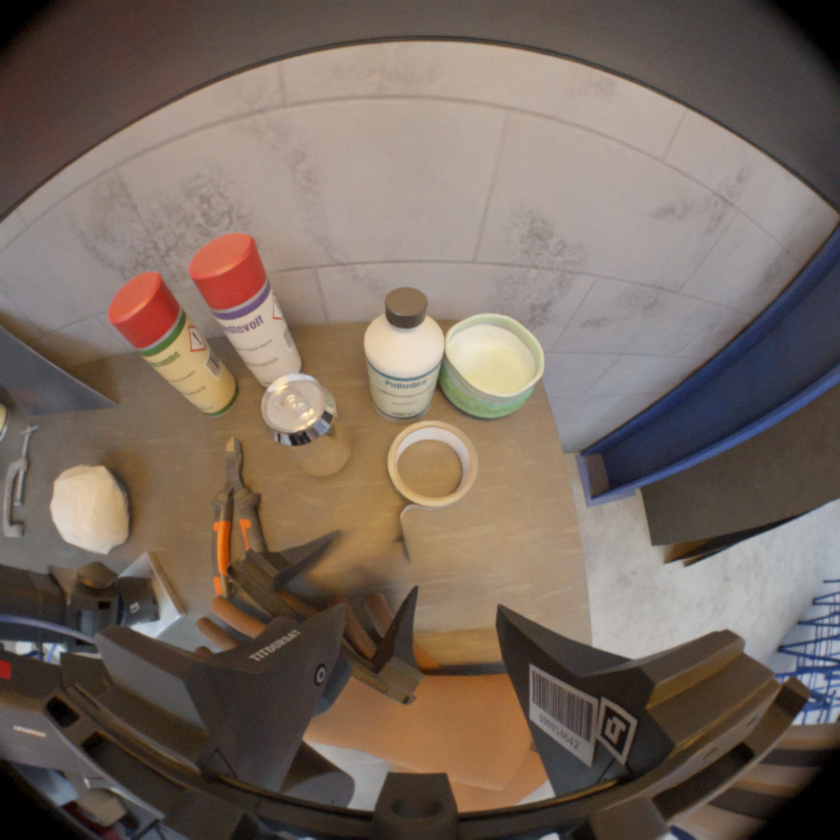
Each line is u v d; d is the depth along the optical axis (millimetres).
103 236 213
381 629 243
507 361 394
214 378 311
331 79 150
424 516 321
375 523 315
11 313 216
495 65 142
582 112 172
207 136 168
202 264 204
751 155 130
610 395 767
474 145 220
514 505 330
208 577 270
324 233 303
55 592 100
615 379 680
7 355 223
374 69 147
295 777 63
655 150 187
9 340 210
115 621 152
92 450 317
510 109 182
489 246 337
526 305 437
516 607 278
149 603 217
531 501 332
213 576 256
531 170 241
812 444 373
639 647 886
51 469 289
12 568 75
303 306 403
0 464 262
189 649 225
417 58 139
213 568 259
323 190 254
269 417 232
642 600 994
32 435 308
